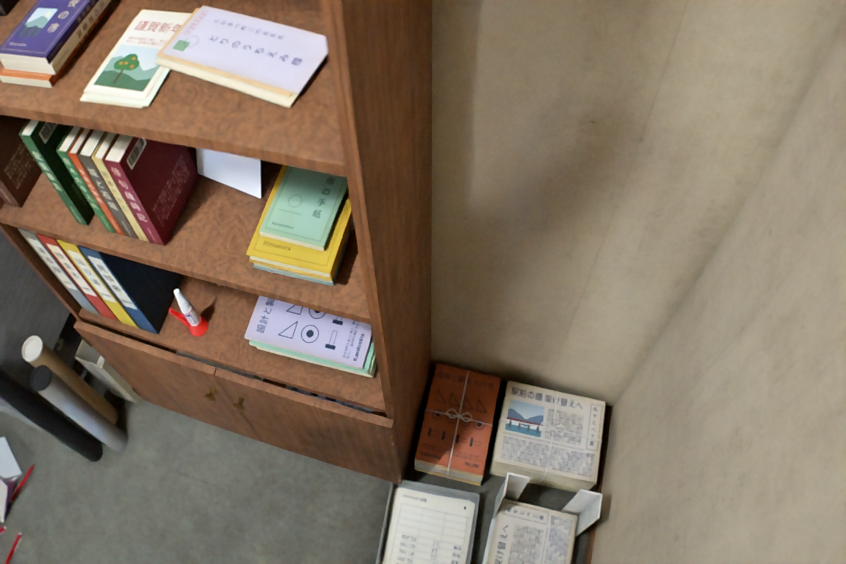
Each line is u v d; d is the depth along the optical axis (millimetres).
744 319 862
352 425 1289
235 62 700
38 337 1375
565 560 1519
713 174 917
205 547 1592
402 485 1678
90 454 1650
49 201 1023
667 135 885
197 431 1751
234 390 1333
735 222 974
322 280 935
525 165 1029
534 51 835
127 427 1752
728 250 988
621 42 779
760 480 691
